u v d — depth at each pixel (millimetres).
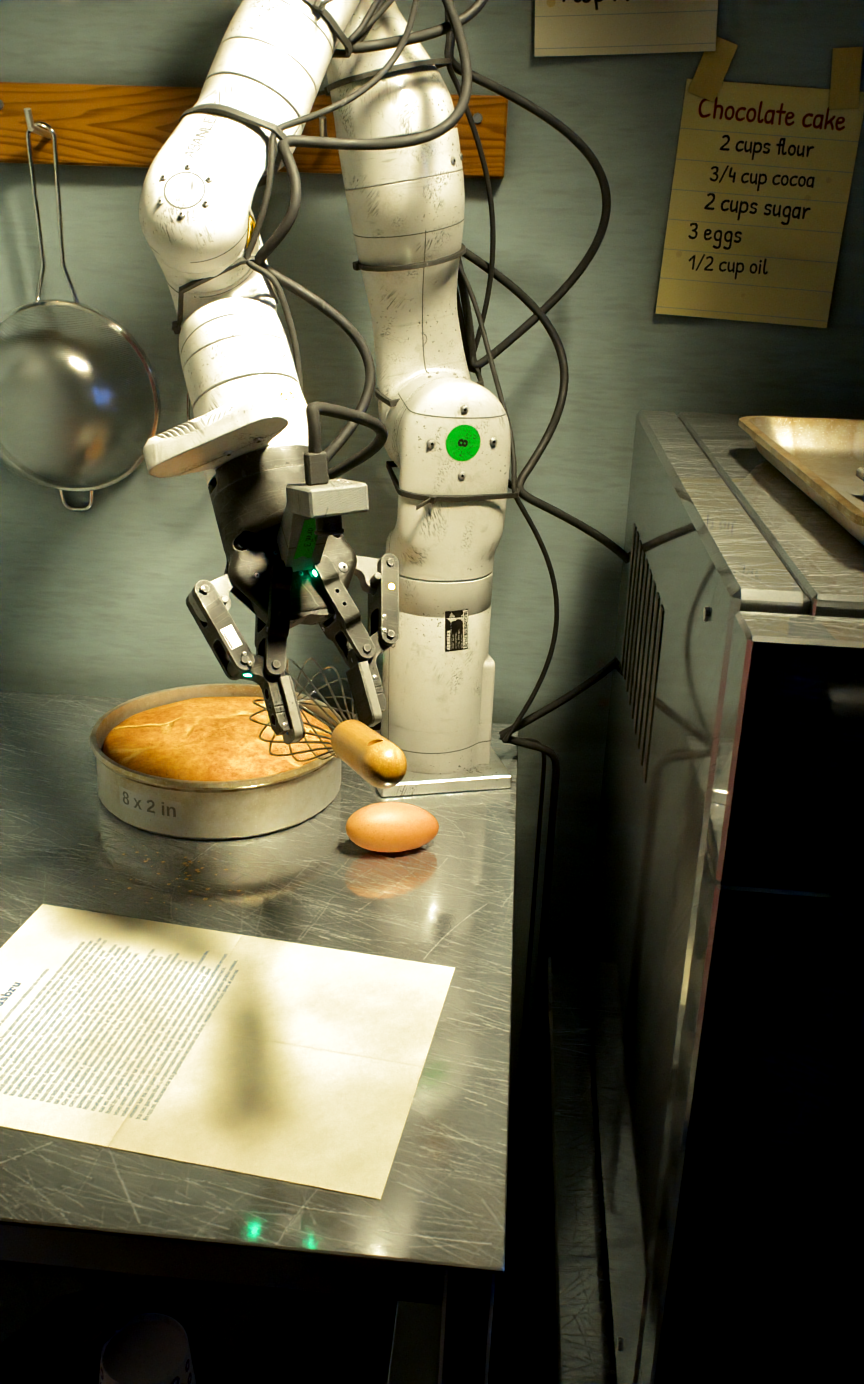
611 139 1065
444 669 1037
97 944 830
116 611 1252
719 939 555
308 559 747
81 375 1086
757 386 1121
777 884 543
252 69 790
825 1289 801
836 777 524
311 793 999
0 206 1131
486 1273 594
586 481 1164
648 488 921
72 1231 609
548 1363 1400
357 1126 674
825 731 518
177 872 924
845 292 1088
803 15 1020
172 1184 631
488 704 1074
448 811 1032
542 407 1145
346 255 1117
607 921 1031
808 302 1087
